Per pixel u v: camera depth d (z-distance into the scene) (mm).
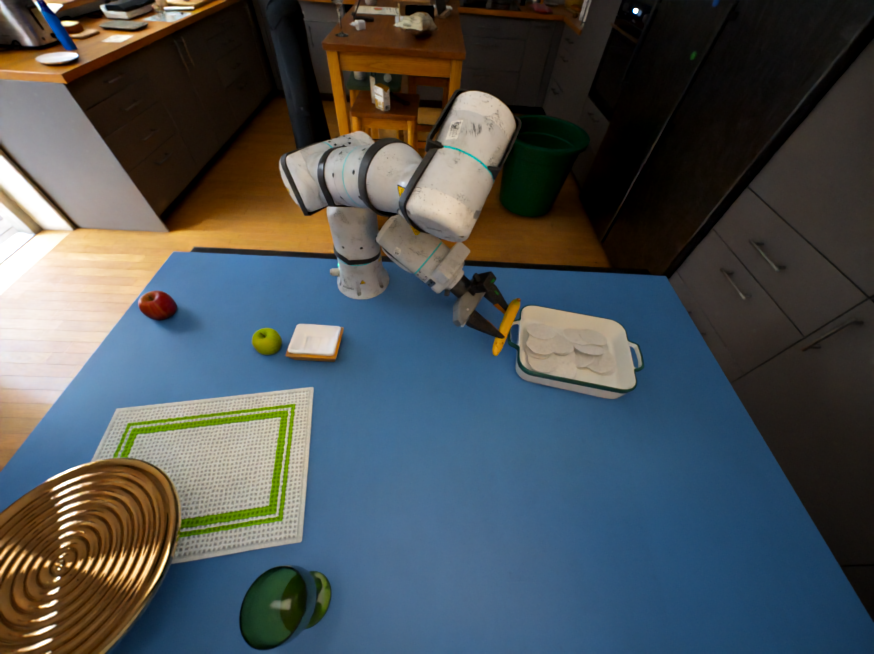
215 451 695
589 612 570
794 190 1149
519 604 572
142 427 716
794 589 607
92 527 510
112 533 507
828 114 1059
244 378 805
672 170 1662
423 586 579
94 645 434
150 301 868
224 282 995
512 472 705
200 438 709
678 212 1612
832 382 1023
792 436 1127
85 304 1820
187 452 690
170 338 863
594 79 2559
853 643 565
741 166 1295
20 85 1568
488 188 451
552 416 790
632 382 789
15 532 503
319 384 806
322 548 605
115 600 460
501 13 3142
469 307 751
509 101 3754
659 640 553
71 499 531
